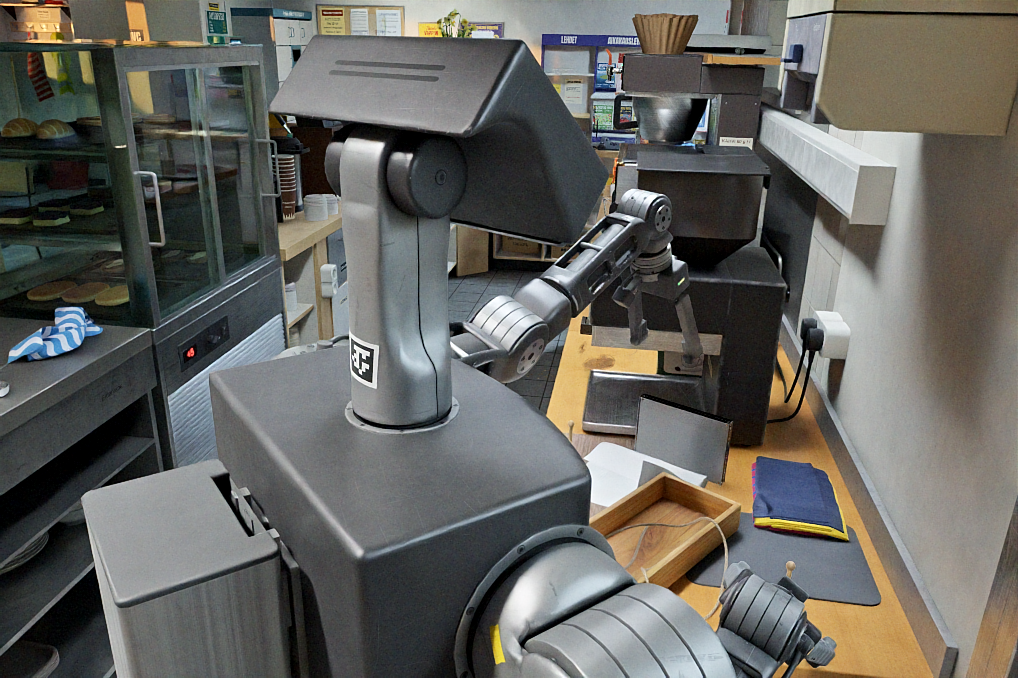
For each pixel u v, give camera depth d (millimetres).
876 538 1269
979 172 1033
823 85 974
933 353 1140
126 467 2186
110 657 2054
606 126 9368
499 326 1010
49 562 1943
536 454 514
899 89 961
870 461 1382
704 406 1693
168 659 453
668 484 1369
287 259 2844
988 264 988
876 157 1476
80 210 2276
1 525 1749
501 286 5623
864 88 967
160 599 439
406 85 467
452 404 577
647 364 1986
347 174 495
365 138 488
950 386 1074
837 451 1525
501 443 527
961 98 955
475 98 431
